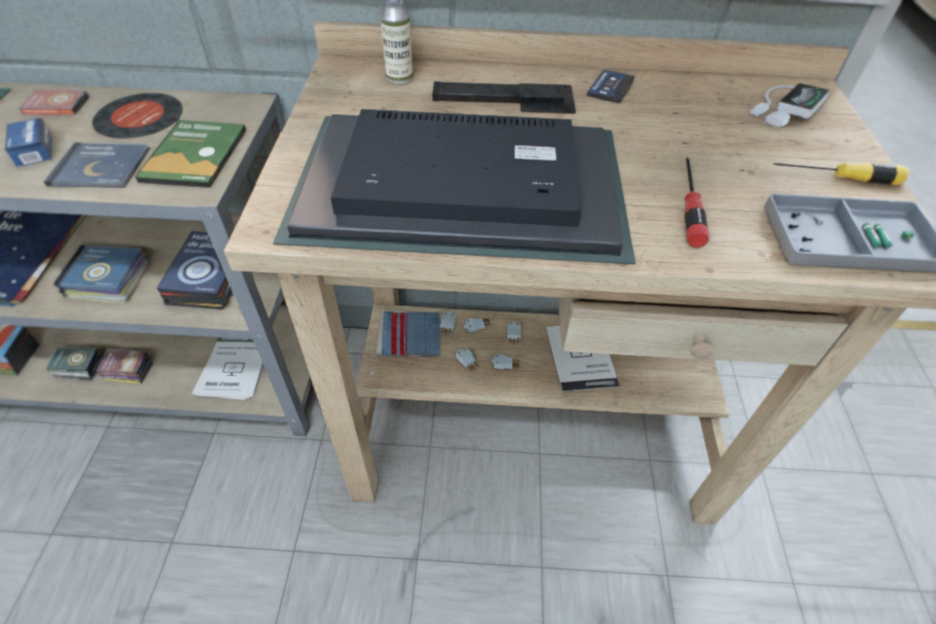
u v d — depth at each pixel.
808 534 1.468
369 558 1.408
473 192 0.809
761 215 0.875
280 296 1.360
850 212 0.848
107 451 1.575
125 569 1.379
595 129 0.971
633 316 0.898
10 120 1.179
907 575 1.407
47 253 1.391
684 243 0.830
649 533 1.462
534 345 1.567
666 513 1.496
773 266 0.804
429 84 1.108
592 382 1.489
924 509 1.517
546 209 0.789
